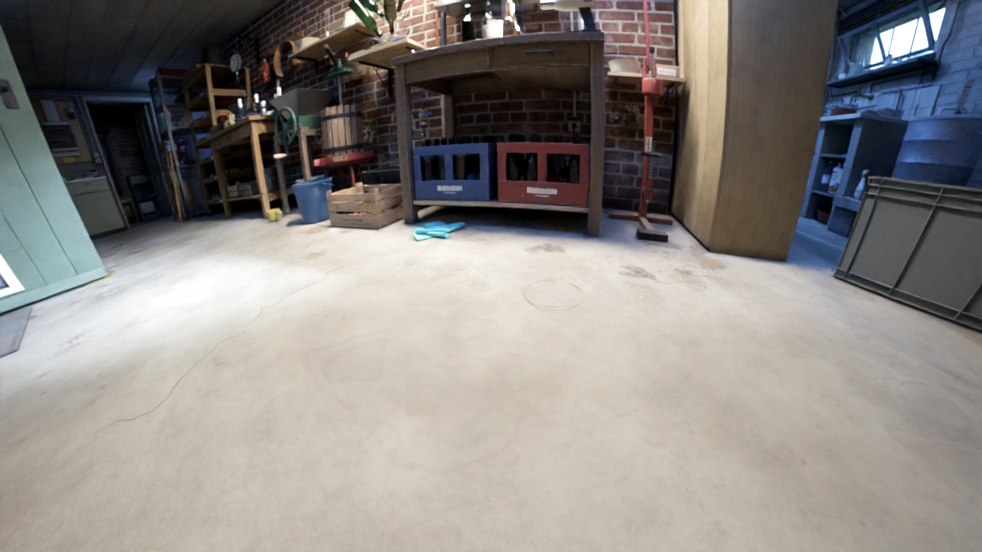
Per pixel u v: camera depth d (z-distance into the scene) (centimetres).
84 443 23.0
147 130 282.0
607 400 42.9
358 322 65.8
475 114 174.5
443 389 47.2
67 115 174.0
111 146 276.0
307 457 31.5
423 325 65.4
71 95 173.0
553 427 39.1
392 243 119.8
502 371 51.4
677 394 41.4
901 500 15.8
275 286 83.2
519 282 84.4
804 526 17.7
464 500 28.4
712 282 78.2
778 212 84.9
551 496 28.5
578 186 117.0
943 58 76.9
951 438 18.8
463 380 49.4
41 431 22.2
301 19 177.5
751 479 24.5
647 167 130.9
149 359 43.4
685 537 20.7
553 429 38.7
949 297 40.4
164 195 329.6
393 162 206.1
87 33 115.8
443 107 178.5
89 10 98.8
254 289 80.8
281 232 150.1
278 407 39.1
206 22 165.5
